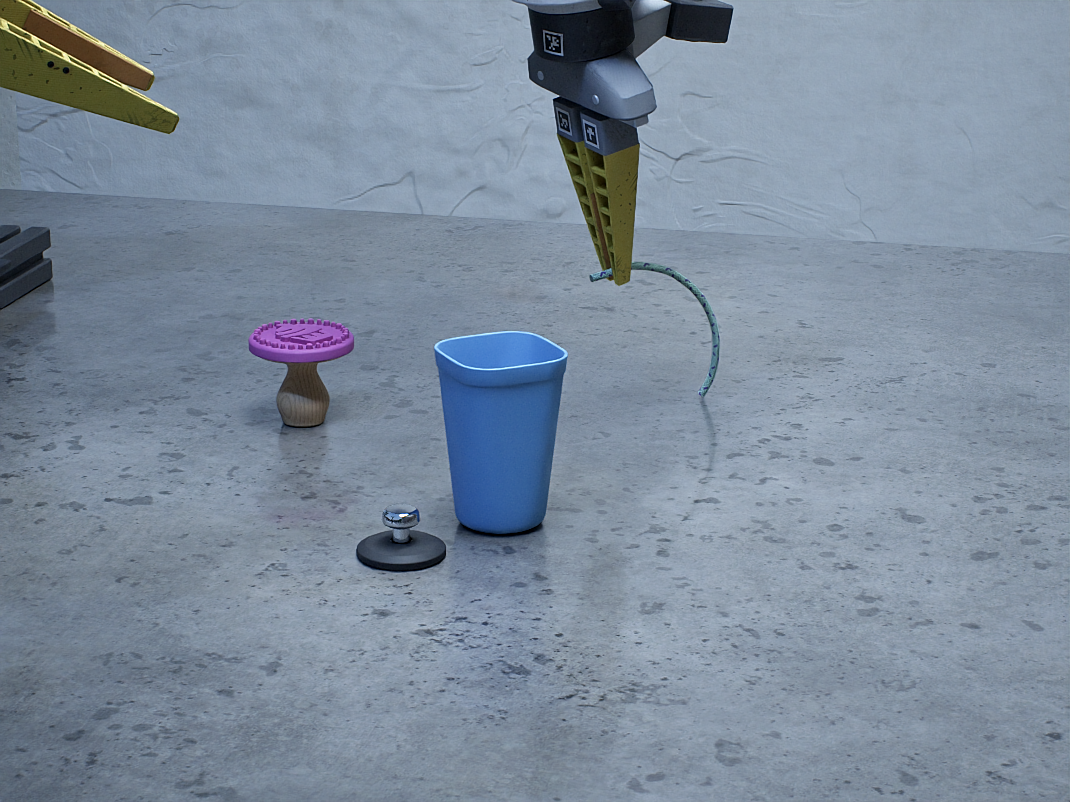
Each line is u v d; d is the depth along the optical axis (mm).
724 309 1697
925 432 1436
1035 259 1842
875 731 1040
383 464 1373
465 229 1923
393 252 1849
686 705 1064
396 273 1787
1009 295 1739
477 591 1190
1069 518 1296
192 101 2463
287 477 1350
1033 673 1100
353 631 1141
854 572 1218
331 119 2434
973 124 2282
